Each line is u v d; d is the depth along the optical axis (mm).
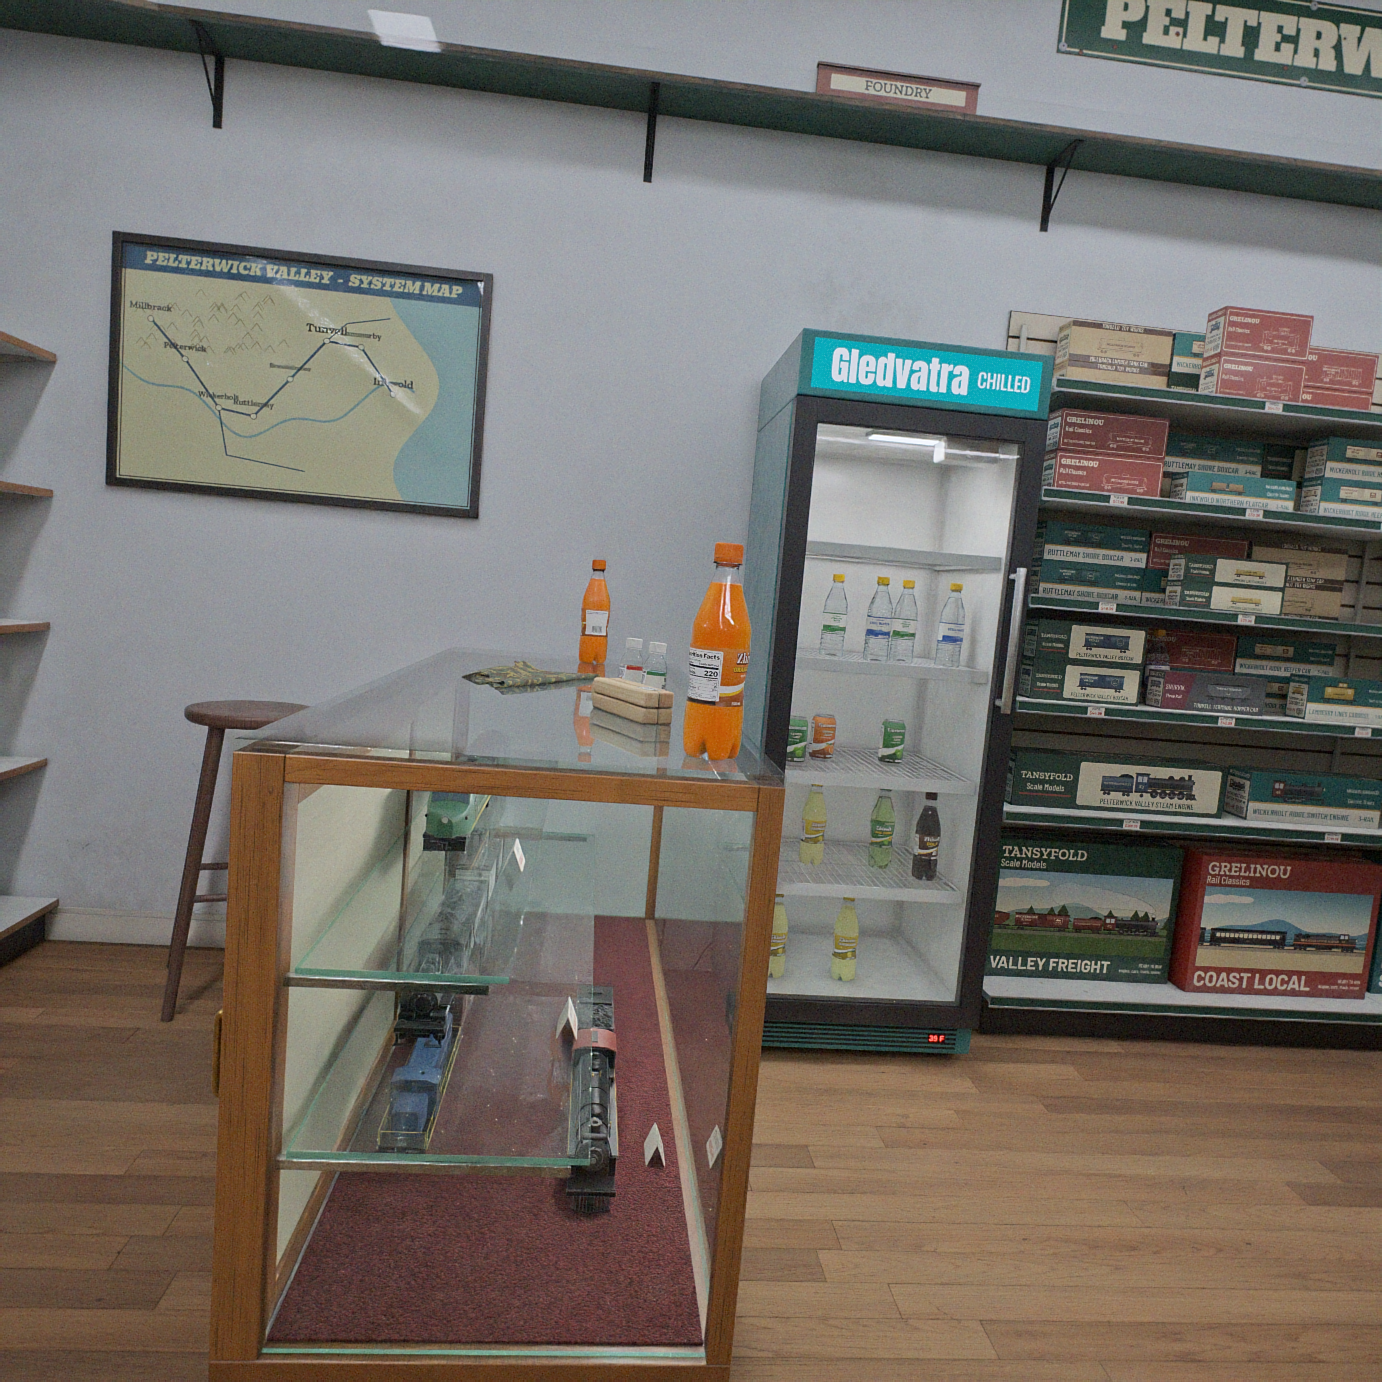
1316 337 3011
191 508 2771
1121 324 2939
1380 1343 1650
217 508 2777
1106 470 2693
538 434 2835
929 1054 2587
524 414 2826
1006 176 2878
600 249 2798
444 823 1475
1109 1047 2725
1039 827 3078
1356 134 2958
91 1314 1478
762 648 2508
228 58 2662
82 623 2776
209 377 2732
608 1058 1604
